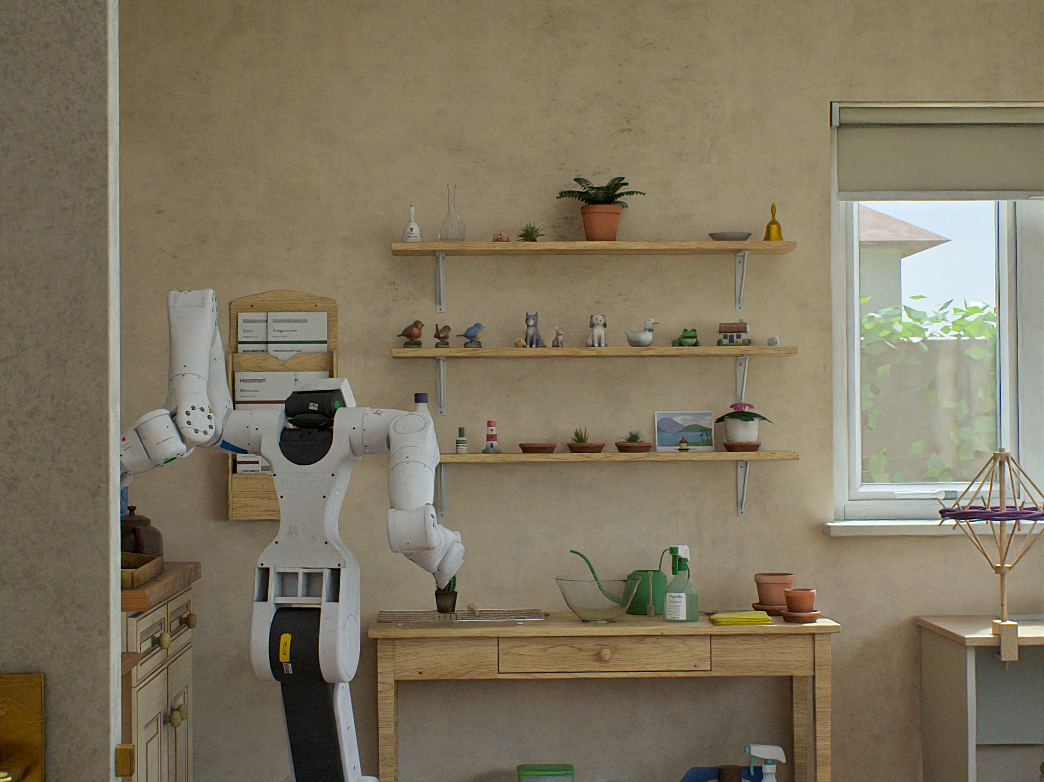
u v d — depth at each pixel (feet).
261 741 15.852
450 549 13.593
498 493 15.949
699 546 15.996
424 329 15.953
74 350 4.050
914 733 16.027
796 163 16.076
